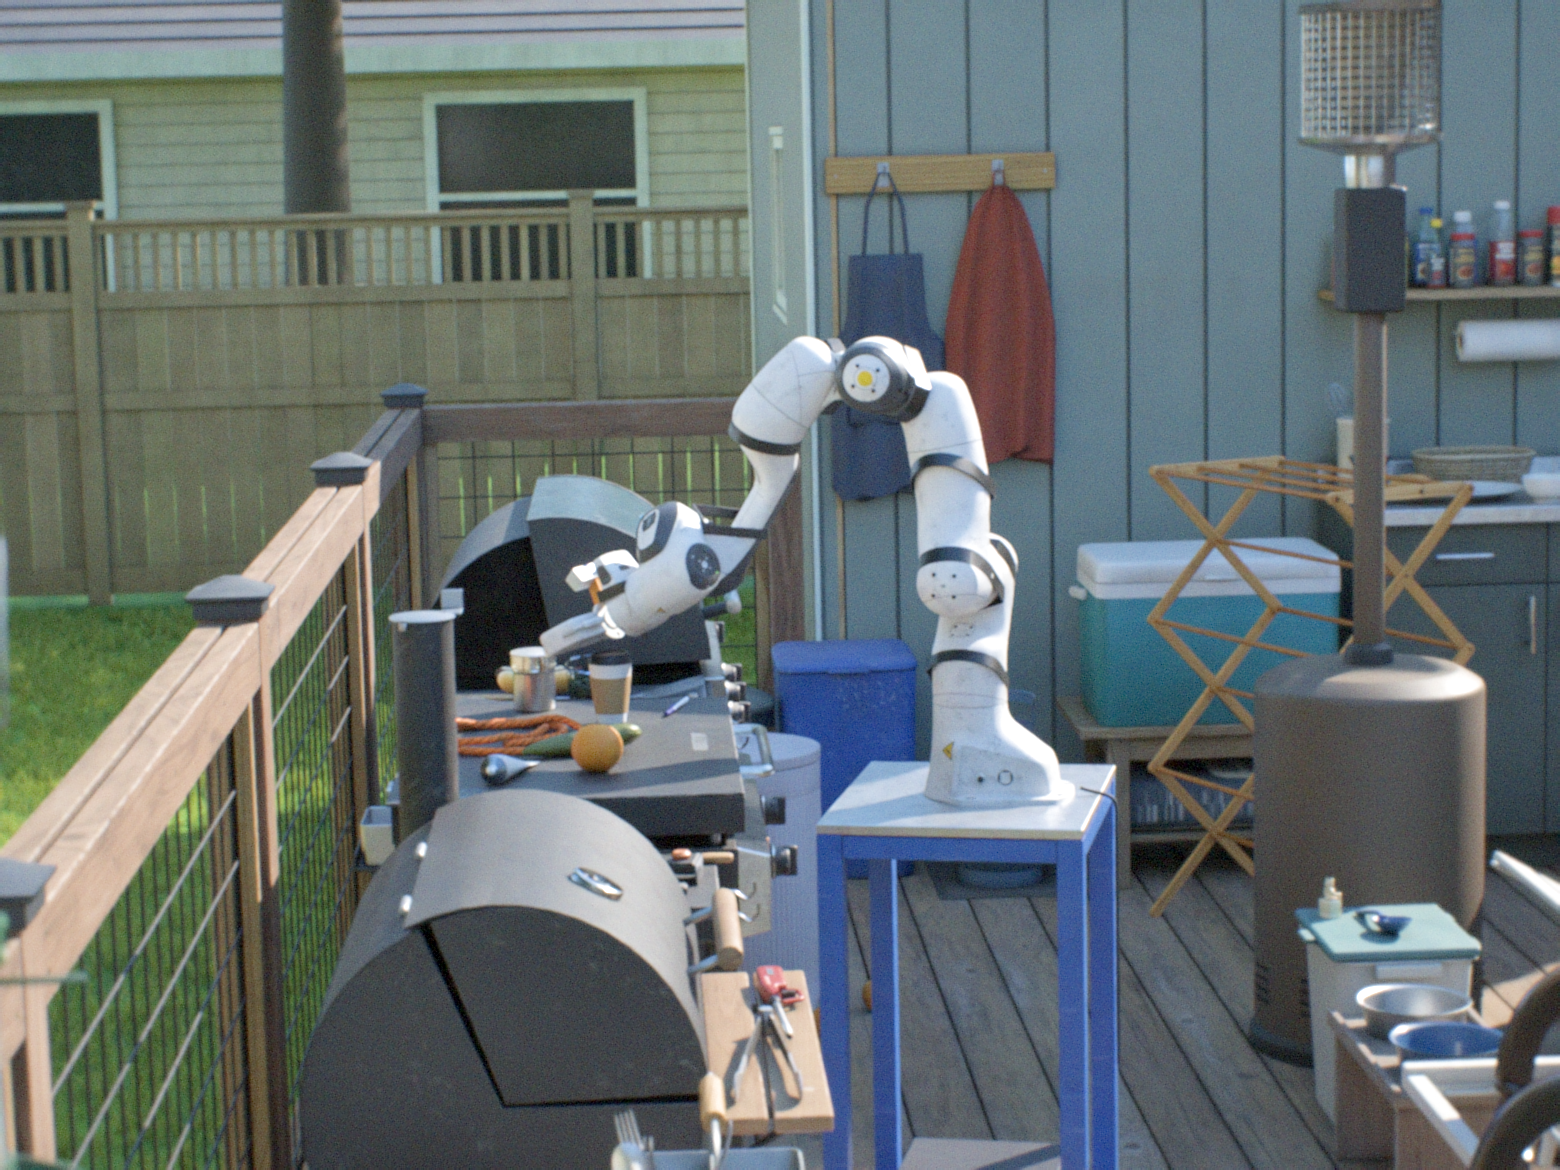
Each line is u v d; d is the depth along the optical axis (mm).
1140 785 7756
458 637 5476
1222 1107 6002
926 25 8020
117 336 15750
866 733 7838
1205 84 8085
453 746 3801
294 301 15748
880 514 8189
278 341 15792
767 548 8206
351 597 6320
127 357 15767
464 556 5663
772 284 10494
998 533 8210
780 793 6545
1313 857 6182
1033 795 4731
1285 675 6256
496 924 3203
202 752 3929
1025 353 8066
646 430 8135
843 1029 4657
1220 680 7447
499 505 15958
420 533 8144
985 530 4692
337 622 6220
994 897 7670
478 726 4804
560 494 5787
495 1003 3215
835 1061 4666
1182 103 8077
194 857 4106
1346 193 6123
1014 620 8244
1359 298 6149
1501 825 7755
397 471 7255
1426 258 8054
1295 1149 5749
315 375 15825
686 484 15986
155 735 3688
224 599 4521
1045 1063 6310
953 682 4731
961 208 8089
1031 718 8283
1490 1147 3768
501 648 5482
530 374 15872
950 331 8085
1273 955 6292
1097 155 8086
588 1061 3228
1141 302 8143
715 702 4999
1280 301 8159
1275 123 8095
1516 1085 4272
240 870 4591
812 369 4714
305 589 5191
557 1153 3240
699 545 4730
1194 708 7424
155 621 15044
